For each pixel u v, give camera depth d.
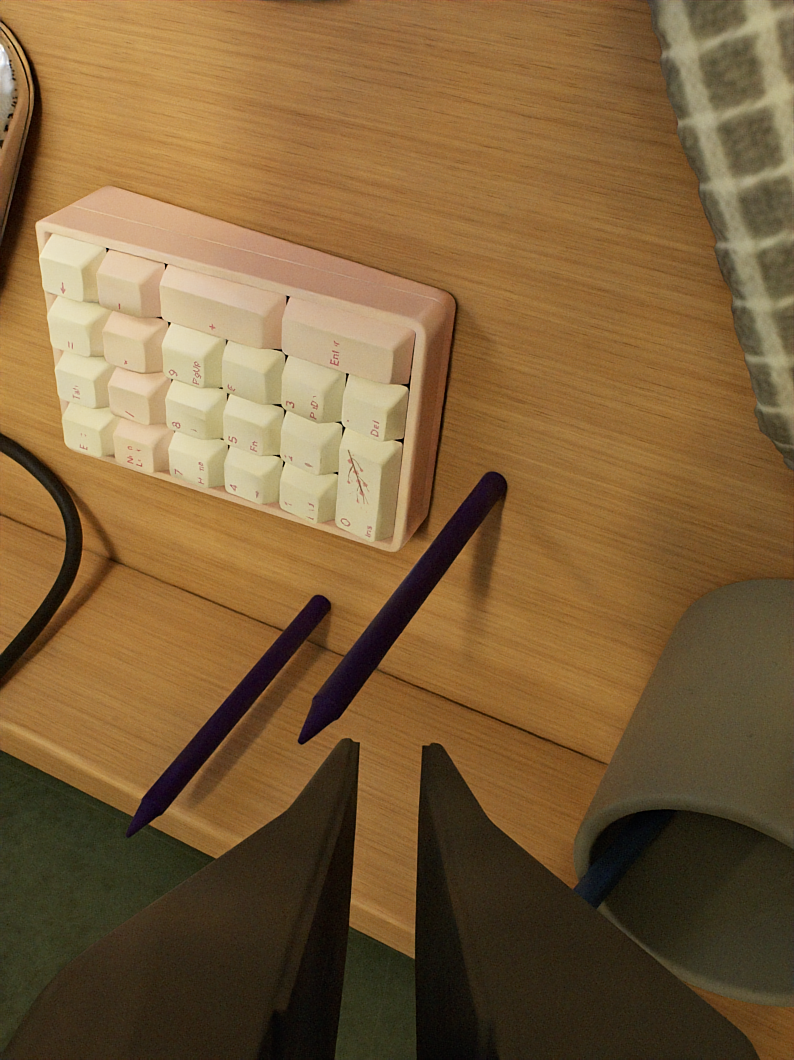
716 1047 0.087
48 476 0.433
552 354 0.301
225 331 0.310
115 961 0.095
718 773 0.248
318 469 0.327
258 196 0.317
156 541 0.434
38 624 0.407
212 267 0.304
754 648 0.280
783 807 0.240
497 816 0.363
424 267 0.304
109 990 0.090
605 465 0.313
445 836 0.126
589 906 0.109
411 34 0.269
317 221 0.312
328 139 0.296
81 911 0.367
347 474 0.326
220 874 0.112
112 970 0.093
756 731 0.256
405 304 0.296
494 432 0.325
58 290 0.322
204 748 0.349
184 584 0.441
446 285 0.304
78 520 0.430
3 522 0.469
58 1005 0.088
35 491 0.453
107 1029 0.085
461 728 0.391
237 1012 0.088
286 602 0.417
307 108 0.293
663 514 0.313
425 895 0.136
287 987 0.093
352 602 0.399
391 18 0.269
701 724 0.263
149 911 0.104
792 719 0.259
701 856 0.306
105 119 0.327
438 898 0.122
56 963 0.353
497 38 0.259
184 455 0.345
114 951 0.097
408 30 0.268
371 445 0.320
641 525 0.319
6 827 0.391
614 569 0.333
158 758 0.376
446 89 0.272
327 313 0.299
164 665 0.409
